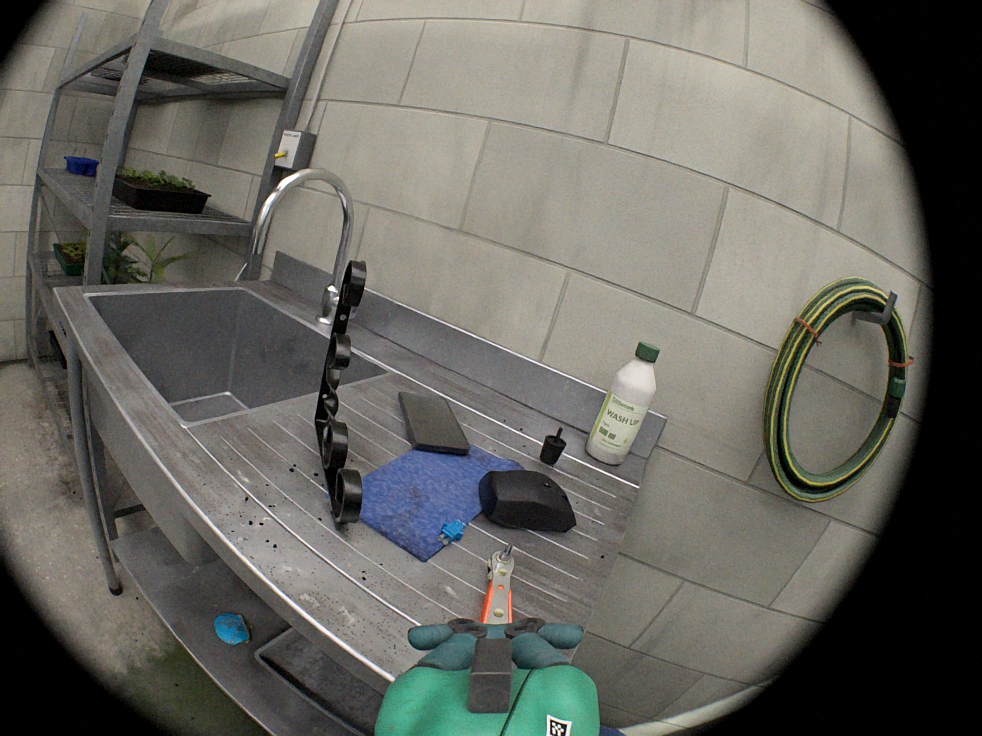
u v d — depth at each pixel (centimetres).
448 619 29.8
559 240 76.3
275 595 27.8
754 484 59.0
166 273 148.3
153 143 156.6
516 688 12.4
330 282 91.5
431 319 88.1
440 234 88.2
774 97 53.0
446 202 87.1
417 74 88.6
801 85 49.4
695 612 62.9
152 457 36.8
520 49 76.6
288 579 29.4
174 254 144.2
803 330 48.5
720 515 62.2
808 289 53.7
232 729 60.0
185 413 87.6
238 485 38.5
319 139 103.7
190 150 137.7
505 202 80.9
